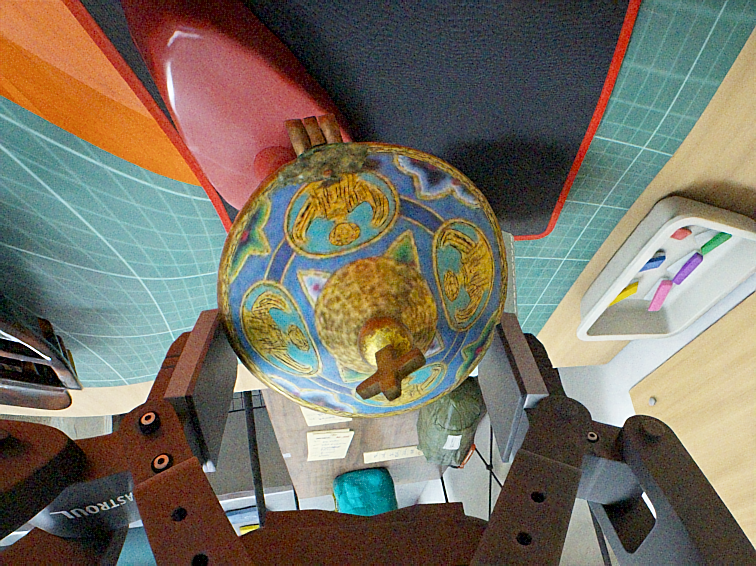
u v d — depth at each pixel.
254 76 0.136
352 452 0.813
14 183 0.178
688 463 0.096
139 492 0.061
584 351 0.448
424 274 0.087
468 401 0.578
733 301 0.336
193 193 0.175
